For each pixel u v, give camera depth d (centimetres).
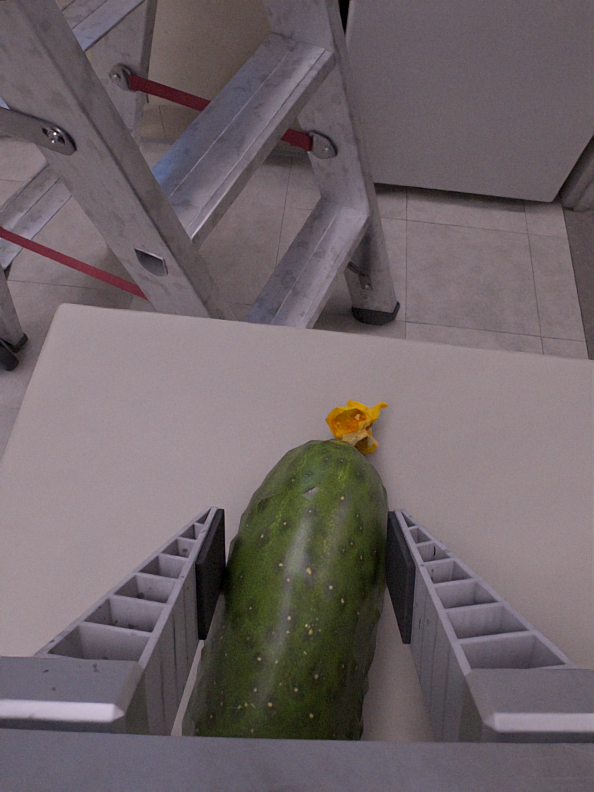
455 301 114.9
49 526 18.1
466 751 6.1
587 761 5.9
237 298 112.8
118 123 40.3
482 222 125.6
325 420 19.0
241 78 62.2
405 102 104.7
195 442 19.7
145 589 11.3
